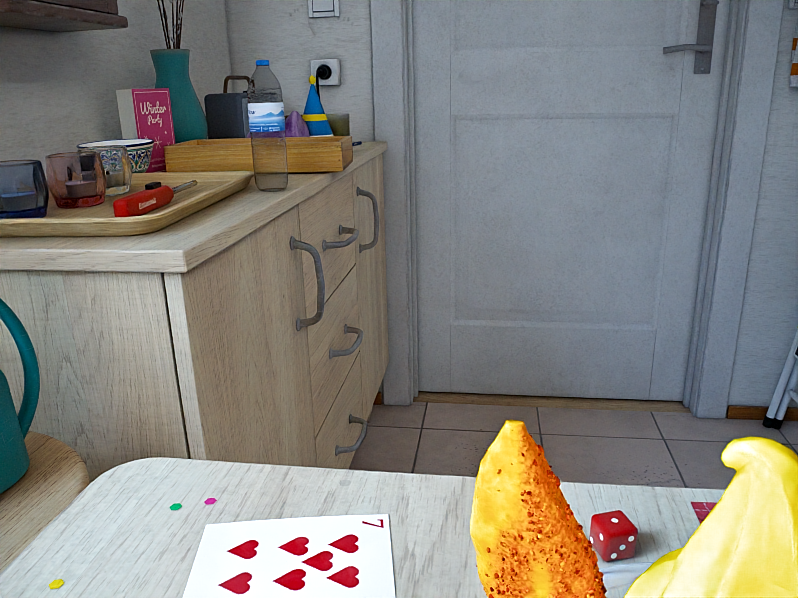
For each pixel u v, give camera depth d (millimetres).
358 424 1477
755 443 107
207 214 761
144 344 639
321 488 336
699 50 1591
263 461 850
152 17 1336
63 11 860
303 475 348
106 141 1074
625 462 1665
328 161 1087
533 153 1789
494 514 131
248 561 282
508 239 1875
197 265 621
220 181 976
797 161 1627
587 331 1926
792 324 1759
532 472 126
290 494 331
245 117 1429
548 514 126
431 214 1879
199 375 656
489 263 1905
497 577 135
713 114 1689
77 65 1096
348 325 1349
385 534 299
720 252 1714
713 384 1833
